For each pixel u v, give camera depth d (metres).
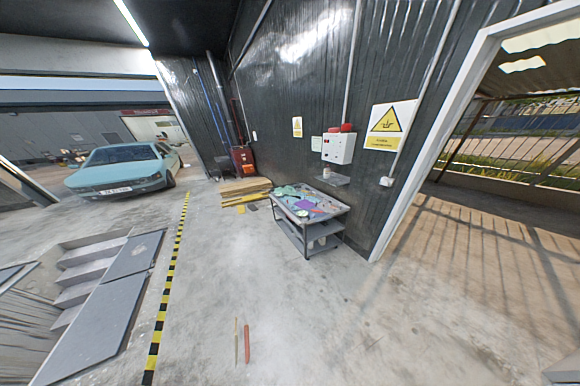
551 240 1.704
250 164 4.100
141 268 1.697
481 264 1.490
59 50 2.401
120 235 2.489
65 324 1.826
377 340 1.028
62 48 2.402
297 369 0.930
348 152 1.219
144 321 1.218
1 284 1.638
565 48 1.149
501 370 0.878
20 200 3.307
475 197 2.652
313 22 1.128
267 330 1.115
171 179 4.119
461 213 2.259
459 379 0.857
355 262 1.599
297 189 1.883
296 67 1.464
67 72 2.592
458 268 1.467
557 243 1.662
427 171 0.923
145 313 1.271
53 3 1.738
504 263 1.485
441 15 0.613
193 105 3.627
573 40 1.060
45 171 7.249
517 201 2.458
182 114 3.634
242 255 1.779
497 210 2.272
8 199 3.226
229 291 1.398
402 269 1.493
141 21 2.109
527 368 0.878
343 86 1.105
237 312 1.236
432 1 0.620
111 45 2.569
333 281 1.424
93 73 2.704
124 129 10.776
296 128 1.832
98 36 2.365
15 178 3.092
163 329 1.160
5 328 1.510
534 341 0.978
